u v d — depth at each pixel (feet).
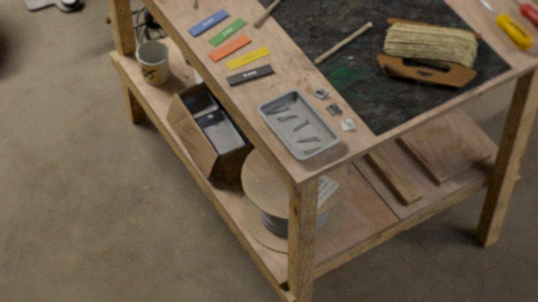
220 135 9.182
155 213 10.053
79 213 10.057
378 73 7.573
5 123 10.720
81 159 10.441
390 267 9.683
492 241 9.792
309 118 7.321
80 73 11.118
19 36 11.443
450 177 9.016
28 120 10.741
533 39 7.772
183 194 10.183
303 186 7.278
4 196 10.179
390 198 8.937
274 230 8.672
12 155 10.475
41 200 10.149
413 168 9.123
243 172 8.493
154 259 9.748
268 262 8.566
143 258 9.755
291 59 7.663
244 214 8.828
